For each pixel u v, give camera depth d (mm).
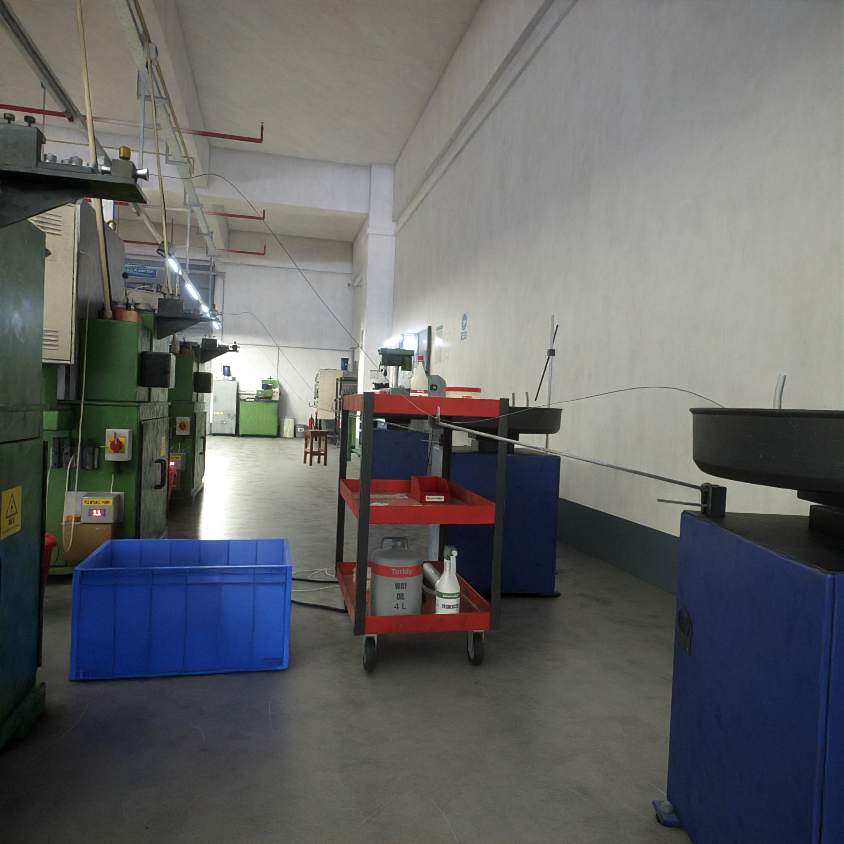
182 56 6639
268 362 14550
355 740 1553
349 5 6029
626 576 3245
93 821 1219
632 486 3308
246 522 4252
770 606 953
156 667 1856
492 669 2012
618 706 1793
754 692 989
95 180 1170
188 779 1366
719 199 2737
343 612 2501
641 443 3243
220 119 8607
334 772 1415
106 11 6283
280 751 1490
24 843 1152
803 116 2315
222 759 1447
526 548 2786
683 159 2990
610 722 1698
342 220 13113
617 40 3617
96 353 2741
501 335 5269
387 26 6337
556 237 4308
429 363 7616
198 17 6319
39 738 1503
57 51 7060
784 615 914
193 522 4176
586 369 3834
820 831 830
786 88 2397
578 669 2040
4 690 1385
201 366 5299
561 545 3937
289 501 5221
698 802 1173
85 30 6628
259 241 14337
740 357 2581
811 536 1070
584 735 1623
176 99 6719
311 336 14756
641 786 1410
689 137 2952
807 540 1032
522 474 2775
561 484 4103
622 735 1631
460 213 6565
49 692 1734
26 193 1193
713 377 2734
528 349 4707
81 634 1807
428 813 1286
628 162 3458
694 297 2876
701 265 2837
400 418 4805
